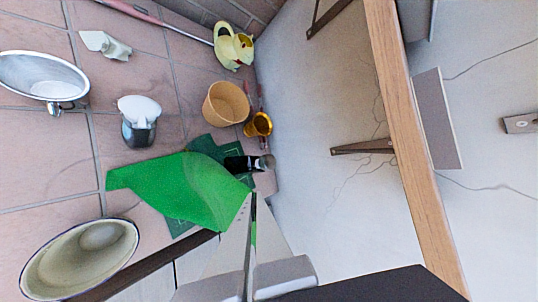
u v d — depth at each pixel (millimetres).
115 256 229
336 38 368
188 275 393
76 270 210
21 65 228
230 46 448
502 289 246
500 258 243
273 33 511
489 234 246
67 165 263
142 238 305
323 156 426
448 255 120
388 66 131
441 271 124
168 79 382
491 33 225
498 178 233
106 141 294
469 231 258
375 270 366
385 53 131
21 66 229
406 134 127
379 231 349
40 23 275
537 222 219
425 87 161
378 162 332
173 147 363
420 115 168
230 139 470
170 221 335
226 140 460
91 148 282
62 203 254
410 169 128
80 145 275
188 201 356
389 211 330
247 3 440
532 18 206
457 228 266
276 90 531
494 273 248
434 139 166
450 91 253
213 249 440
